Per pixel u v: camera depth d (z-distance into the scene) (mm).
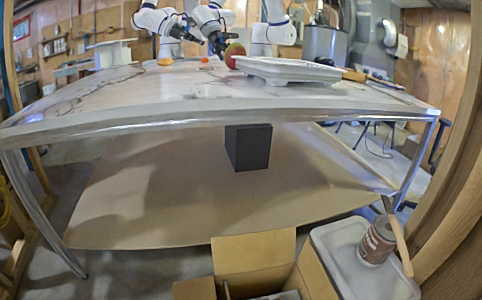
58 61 2854
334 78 633
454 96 1710
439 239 330
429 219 435
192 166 1226
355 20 2155
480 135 262
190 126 475
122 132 438
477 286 186
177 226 820
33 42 2437
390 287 376
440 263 306
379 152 1974
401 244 367
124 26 2971
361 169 1244
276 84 596
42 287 555
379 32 2036
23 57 2469
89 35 2770
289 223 857
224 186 1075
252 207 945
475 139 280
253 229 828
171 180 1096
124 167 1176
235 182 1108
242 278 613
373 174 1191
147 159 1271
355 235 563
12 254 566
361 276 430
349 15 2290
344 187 1077
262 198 1002
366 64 2237
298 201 983
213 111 472
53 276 638
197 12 855
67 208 1082
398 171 1636
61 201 1126
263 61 532
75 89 656
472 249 250
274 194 1029
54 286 593
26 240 718
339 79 645
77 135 407
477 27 164
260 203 970
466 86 248
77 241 656
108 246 675
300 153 1410
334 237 565
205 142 1505
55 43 2572
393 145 2161
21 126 331
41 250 741
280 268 622
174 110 438
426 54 2032
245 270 591
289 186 1088
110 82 708
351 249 517
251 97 467
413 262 405
